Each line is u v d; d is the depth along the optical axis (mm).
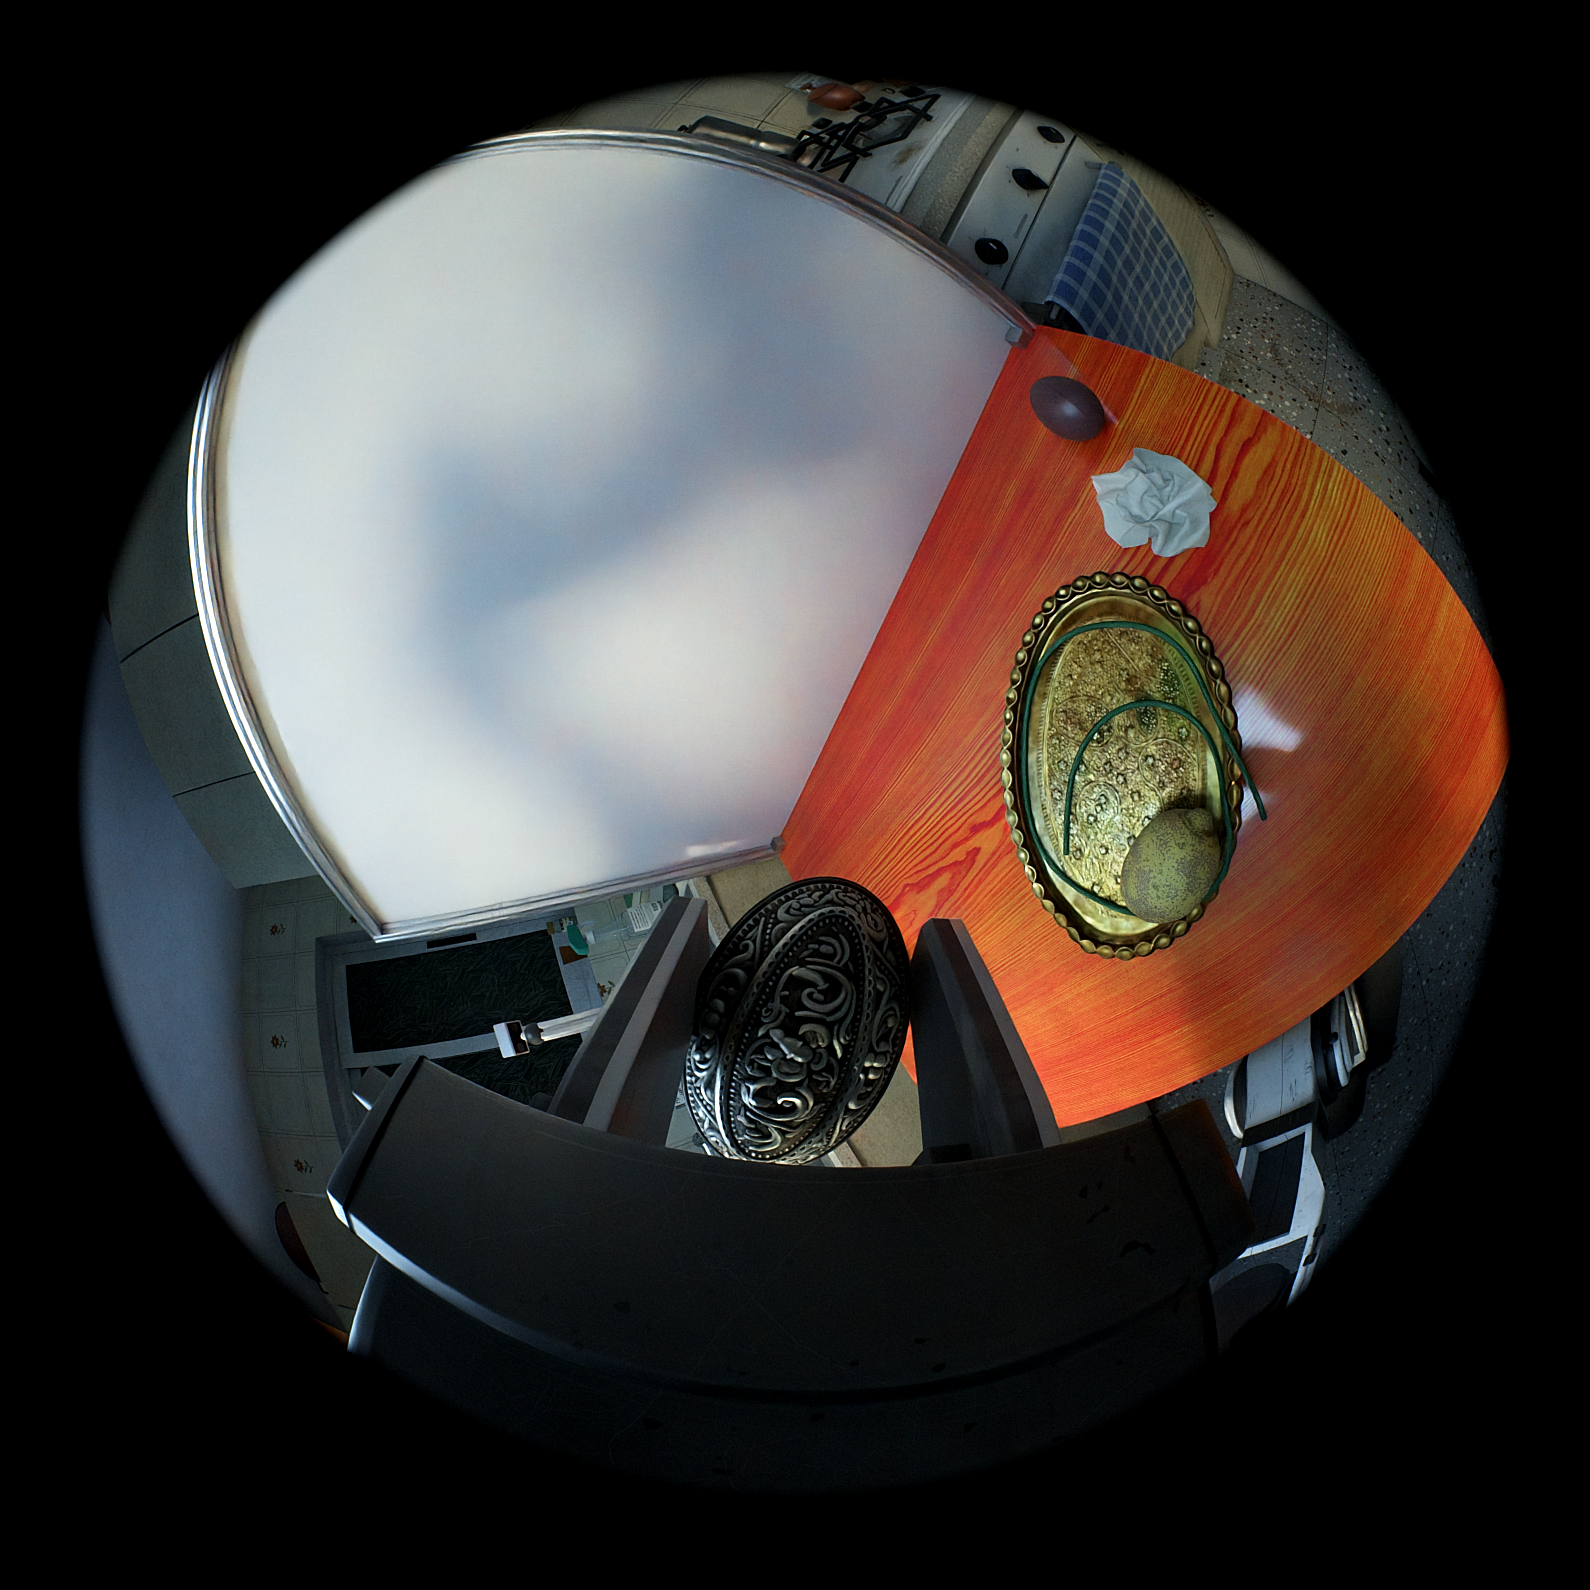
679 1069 73
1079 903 351
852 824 618
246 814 415
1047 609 324
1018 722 378
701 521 320
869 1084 79
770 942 86
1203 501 182
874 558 430
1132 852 265
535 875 541
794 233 138
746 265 156
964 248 199
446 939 1105
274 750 211
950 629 433
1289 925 178
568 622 329
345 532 162
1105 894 328
